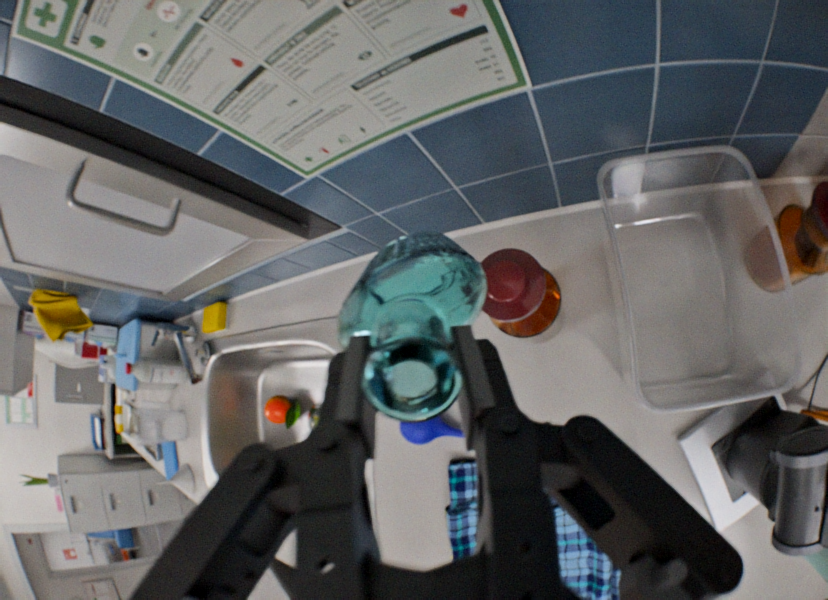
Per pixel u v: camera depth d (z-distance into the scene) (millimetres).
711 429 218
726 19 69
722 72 109
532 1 109
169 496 1856
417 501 388
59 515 1243
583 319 321
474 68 162
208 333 748
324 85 171
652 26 101
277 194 308
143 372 680
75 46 71
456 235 416
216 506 55
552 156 251
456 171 282
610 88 162
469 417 78
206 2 90
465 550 305
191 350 802
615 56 134
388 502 409
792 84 77
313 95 179
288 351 643
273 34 125
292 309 567
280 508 69
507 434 67
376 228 397
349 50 146
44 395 1438
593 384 306
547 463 65
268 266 504
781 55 63
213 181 264
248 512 56
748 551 158
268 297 615
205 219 299
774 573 120
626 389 286
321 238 428
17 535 1235
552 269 347
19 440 1126
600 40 125
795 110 97
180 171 239
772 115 119
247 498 58
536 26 126
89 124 140
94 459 1638
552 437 70
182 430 798
